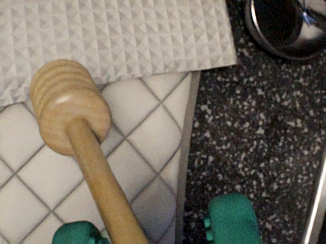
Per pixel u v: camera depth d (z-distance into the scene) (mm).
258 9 287
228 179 286
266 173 294
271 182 295
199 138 279
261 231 295
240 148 287
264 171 293
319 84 304
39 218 226
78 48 221
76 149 128
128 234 98
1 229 222
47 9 217
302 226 305
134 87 239
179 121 251
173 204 254
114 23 227
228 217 81
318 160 306
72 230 86
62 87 141
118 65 228
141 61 232
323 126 306
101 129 144
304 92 300
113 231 101
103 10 225
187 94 255
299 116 300
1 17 210
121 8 229
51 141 140
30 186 225
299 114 300
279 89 294
